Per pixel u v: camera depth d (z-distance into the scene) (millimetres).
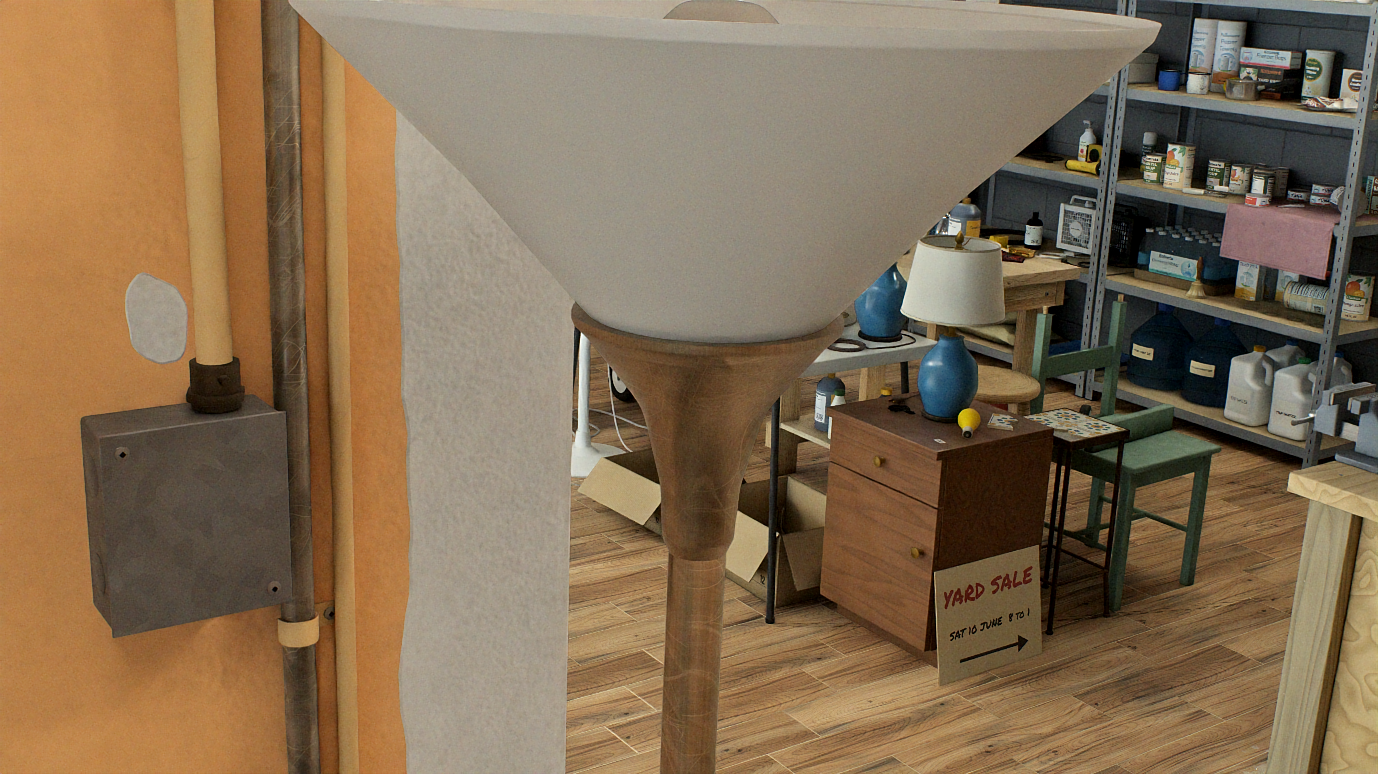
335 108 790
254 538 791
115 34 731
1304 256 5676
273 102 766
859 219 546
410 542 892
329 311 820
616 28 455
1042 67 497
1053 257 6837
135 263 764
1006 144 546
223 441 769
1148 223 6816
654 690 3916
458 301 870
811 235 545
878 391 5698
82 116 732
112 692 812
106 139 741
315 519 855
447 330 871
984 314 3958
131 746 826
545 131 508
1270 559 4939
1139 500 5429
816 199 526
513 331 895
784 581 4417
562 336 915
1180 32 6550
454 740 944
